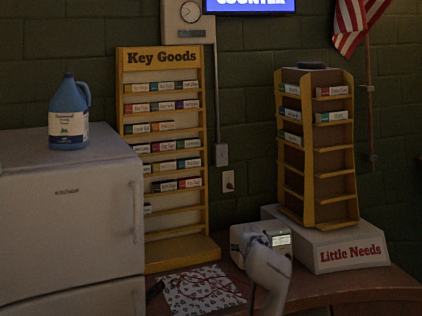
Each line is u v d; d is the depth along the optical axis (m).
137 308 1.232
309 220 1.806
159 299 1.548
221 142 2.115
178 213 1.955
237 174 2.144
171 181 1.921
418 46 2.617
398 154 2.494
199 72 2.015
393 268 1.793
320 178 1.848
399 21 2.582
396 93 2.528
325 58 2.375
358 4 2.297
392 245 2.411
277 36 2.285
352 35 2.435
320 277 1.682
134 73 1.944
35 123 1.856
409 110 2.549
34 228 1.217
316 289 1.614
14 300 1.186
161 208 1.931
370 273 1.739
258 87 2.225
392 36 2.553
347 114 1.870
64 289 1.247
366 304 1.671
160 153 1.898
